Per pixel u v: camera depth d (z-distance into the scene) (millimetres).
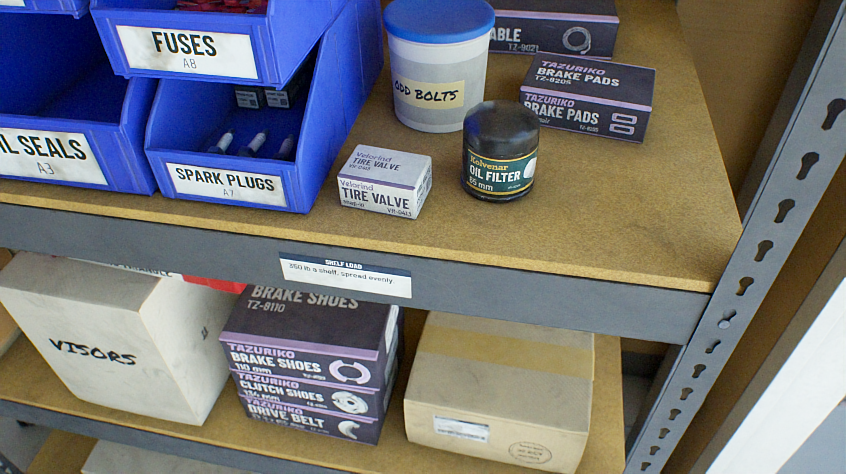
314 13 465
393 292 530
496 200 518
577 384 769
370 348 705
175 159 494
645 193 532
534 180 548
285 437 848
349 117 593
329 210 520
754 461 1091
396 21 549
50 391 904
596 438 841
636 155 575
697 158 570
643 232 495
